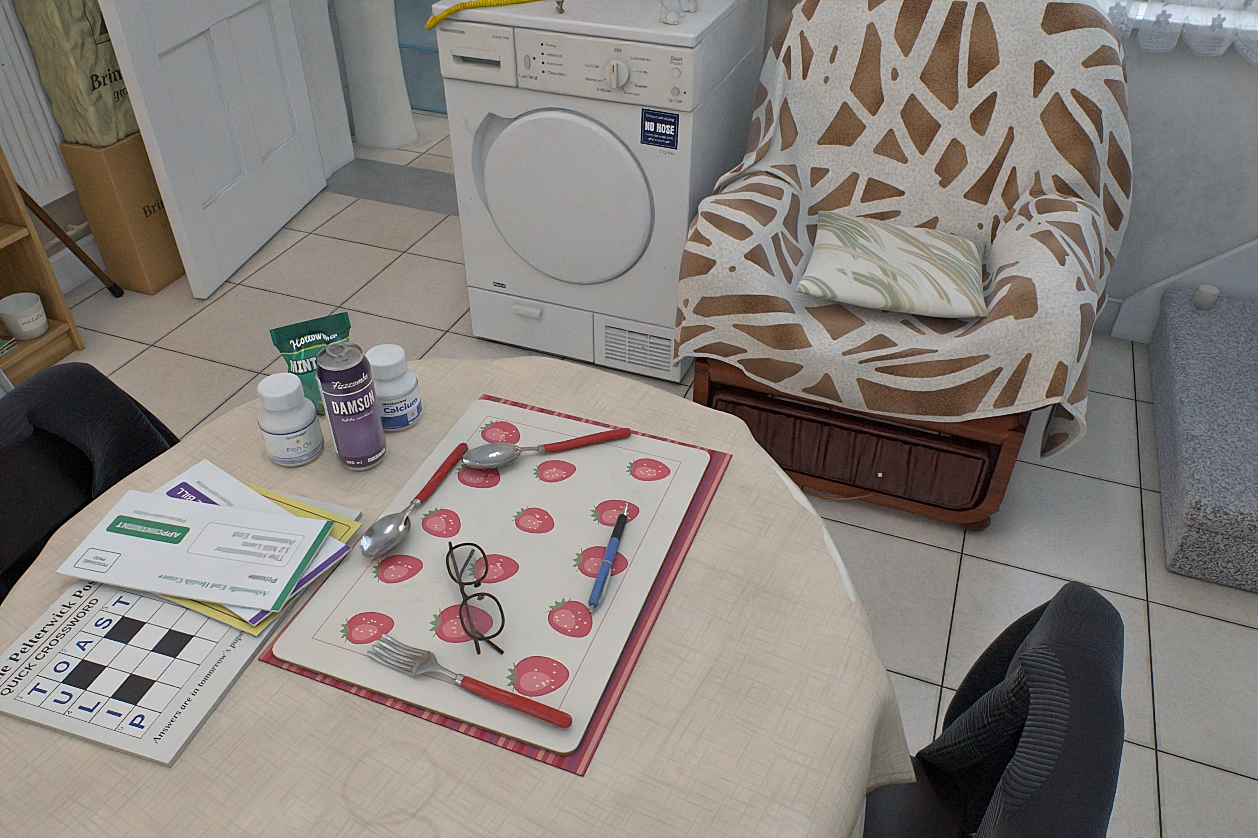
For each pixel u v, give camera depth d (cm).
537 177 219.1
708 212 191.0
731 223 188.5
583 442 100.7
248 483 95.8
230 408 235.0
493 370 112.9
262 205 297.4
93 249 284.0
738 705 76.8
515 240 232.2
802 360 184.6
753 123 221.6
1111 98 193.6
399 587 85.6
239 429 103.7
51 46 237.0
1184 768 158.2
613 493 95.5
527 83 207.0
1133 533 201.7
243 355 253.4
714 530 92.5
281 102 303.2
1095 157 195.8
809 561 89.2
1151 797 154.1
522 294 243.5
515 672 78.3
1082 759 71.8
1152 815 151.6
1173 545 191.6
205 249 271.3
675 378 241.0
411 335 261.3
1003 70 195.8
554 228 225.6
